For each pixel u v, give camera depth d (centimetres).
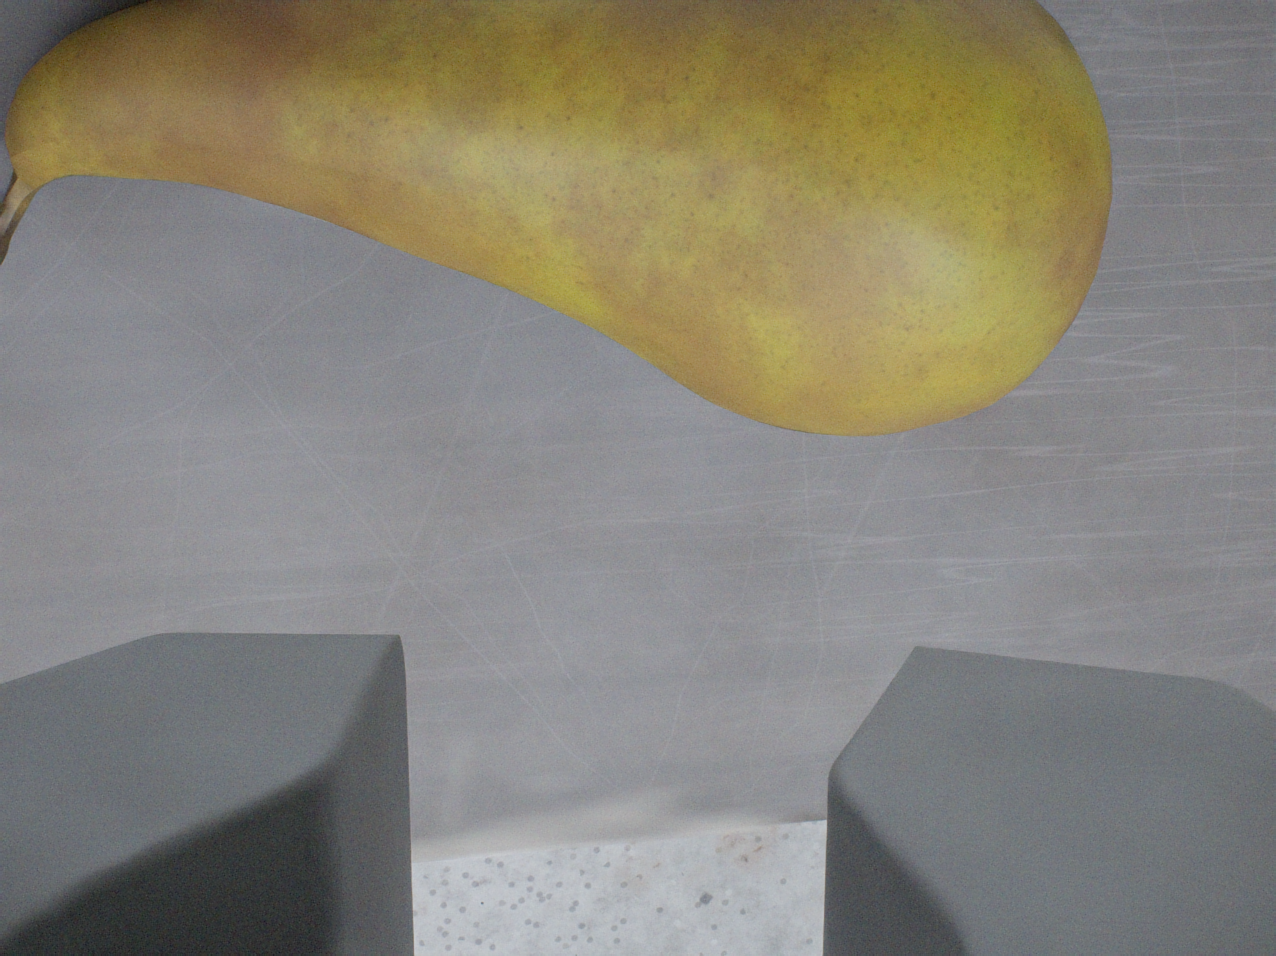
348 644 12.1
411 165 30.5
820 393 31.0
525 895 127.2
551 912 127.7
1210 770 10.3
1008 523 38.0
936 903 8.6
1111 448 38.0
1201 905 8.6
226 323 34.6
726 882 129.5
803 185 29.6
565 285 31.1
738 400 31.5
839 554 37.5
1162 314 37.6
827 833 10.0
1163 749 10.6
